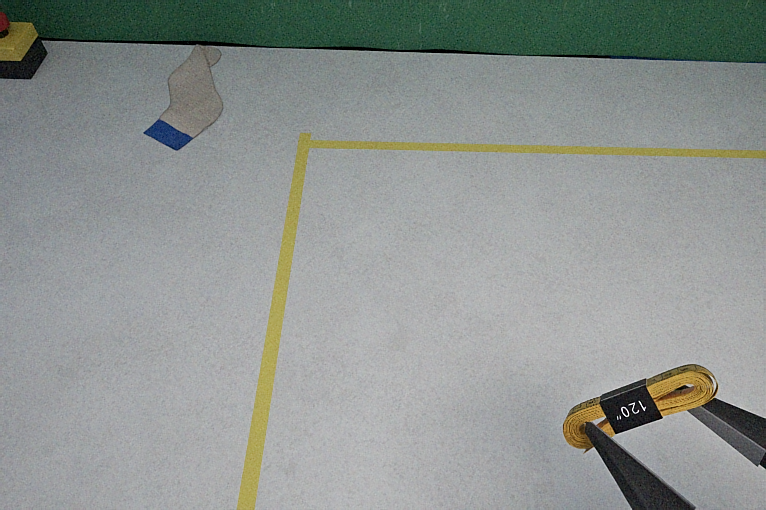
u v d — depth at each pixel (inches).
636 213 28.55
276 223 27.79
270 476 20.73
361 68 35.24
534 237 27.53
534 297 25.49
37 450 21.15
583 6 33.80
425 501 20.31
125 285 25.52
